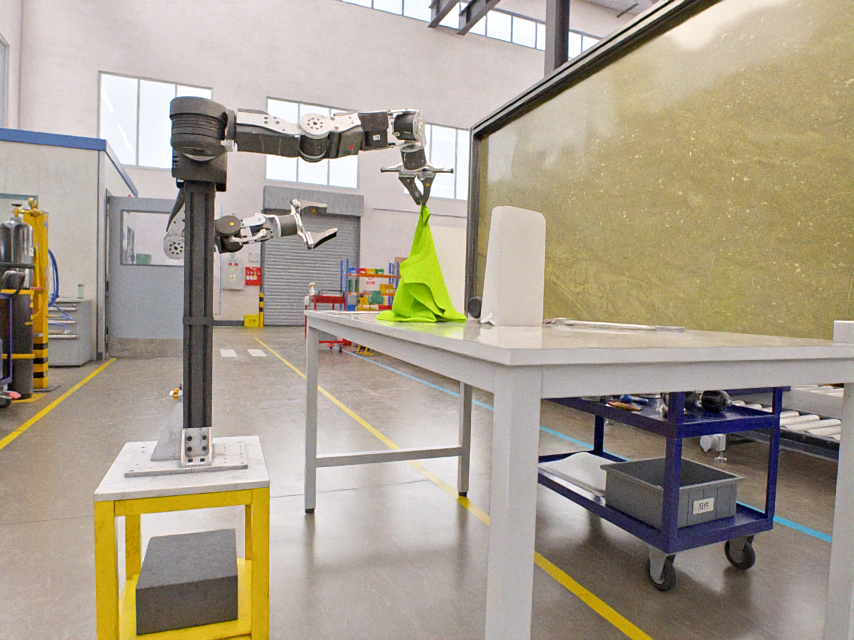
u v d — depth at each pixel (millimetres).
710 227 1183
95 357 6434
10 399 3695
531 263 1184
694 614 1441
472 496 2306
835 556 876
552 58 10984
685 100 1249
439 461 2799
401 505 2183
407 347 941
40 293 4170
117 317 6681
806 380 778
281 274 14758
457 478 2328
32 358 4023
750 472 2721
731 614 1441
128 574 1289
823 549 1843
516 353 591
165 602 1071
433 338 798
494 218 1138
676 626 1385
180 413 1151
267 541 1080
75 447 2828
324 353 8034
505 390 614
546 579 1619
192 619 1091
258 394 4546
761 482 2565
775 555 1796
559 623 1393
